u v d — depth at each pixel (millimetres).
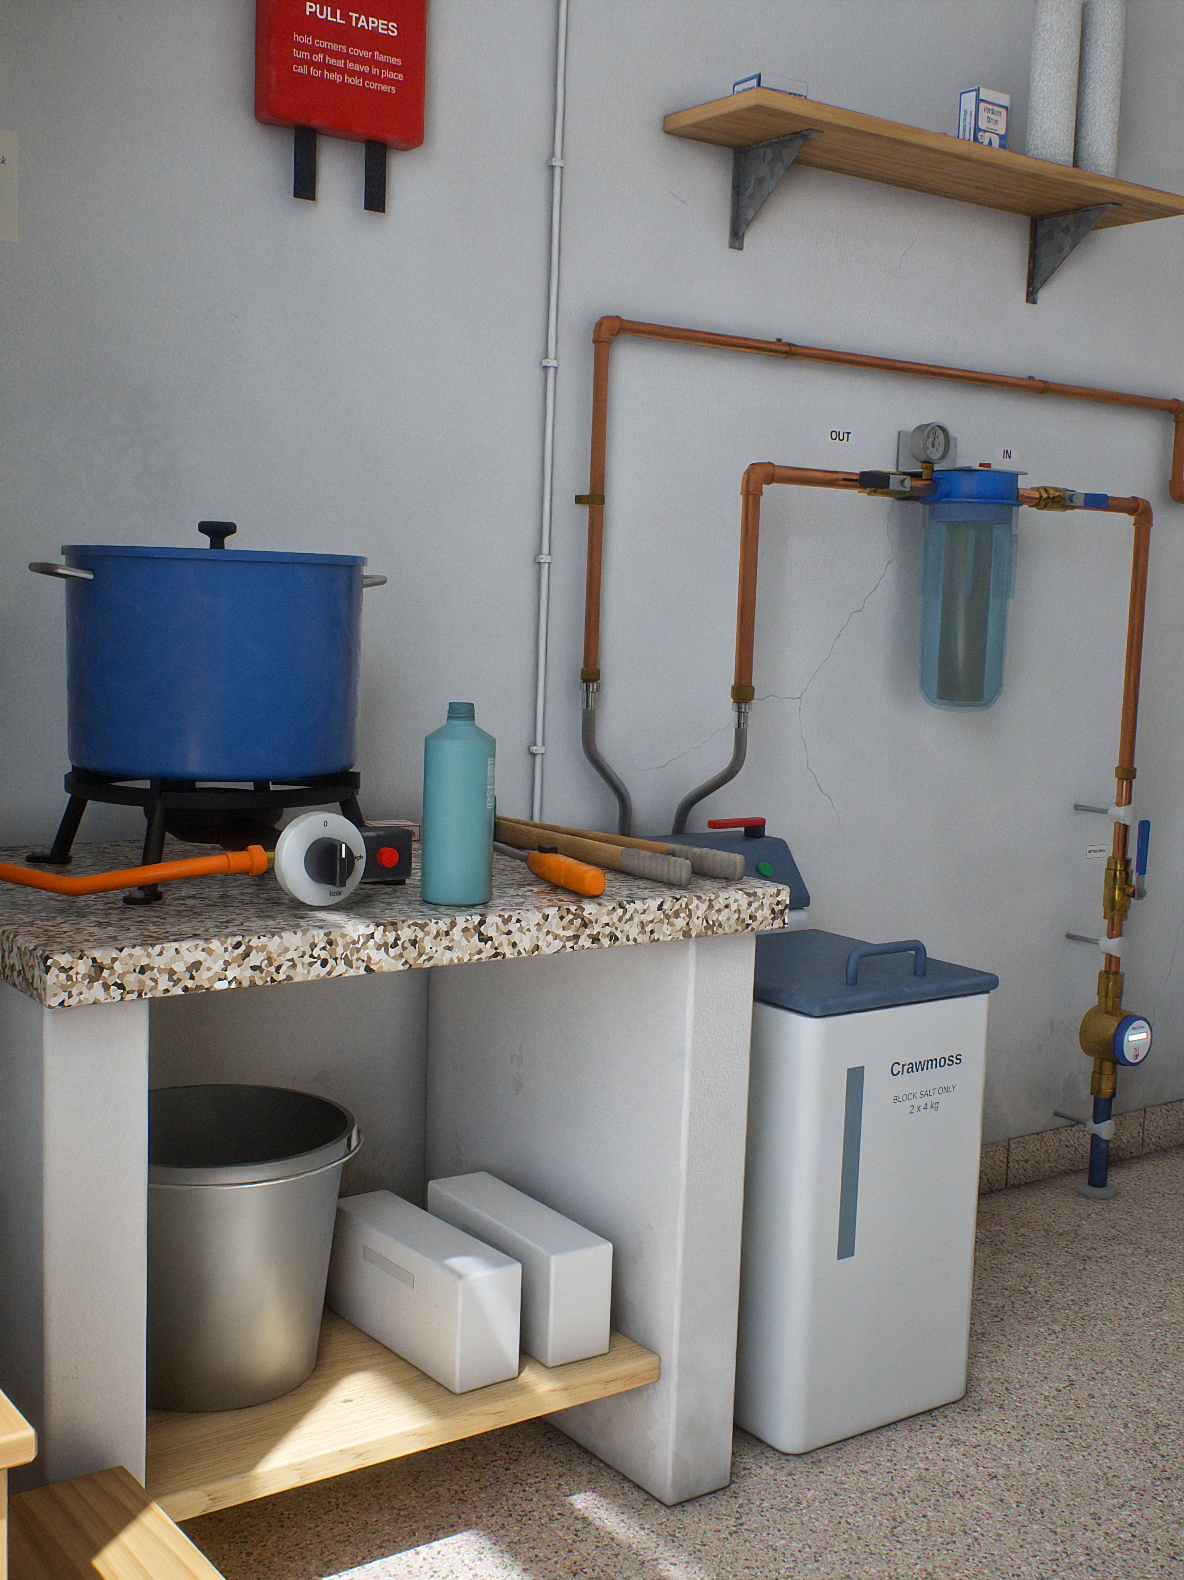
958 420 2425
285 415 1845
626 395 2096
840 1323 1819
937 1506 1718
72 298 1703
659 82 2073
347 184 1857
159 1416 1536
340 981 1959
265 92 1760
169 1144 1712
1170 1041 2867
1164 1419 1920
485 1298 1601
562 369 2039
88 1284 1323
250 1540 1614
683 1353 1682
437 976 2004
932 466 2274
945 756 2484
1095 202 2359
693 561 2183
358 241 1871
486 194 1955
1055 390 2492
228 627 1468
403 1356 1663
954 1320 1923
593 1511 1686
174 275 1759
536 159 1988
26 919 1365
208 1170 1494
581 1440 1807
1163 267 2641
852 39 2238
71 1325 1319
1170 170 2626
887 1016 1809
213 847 1762
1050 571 2570
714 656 2219
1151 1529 1689
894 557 2383
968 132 2250
